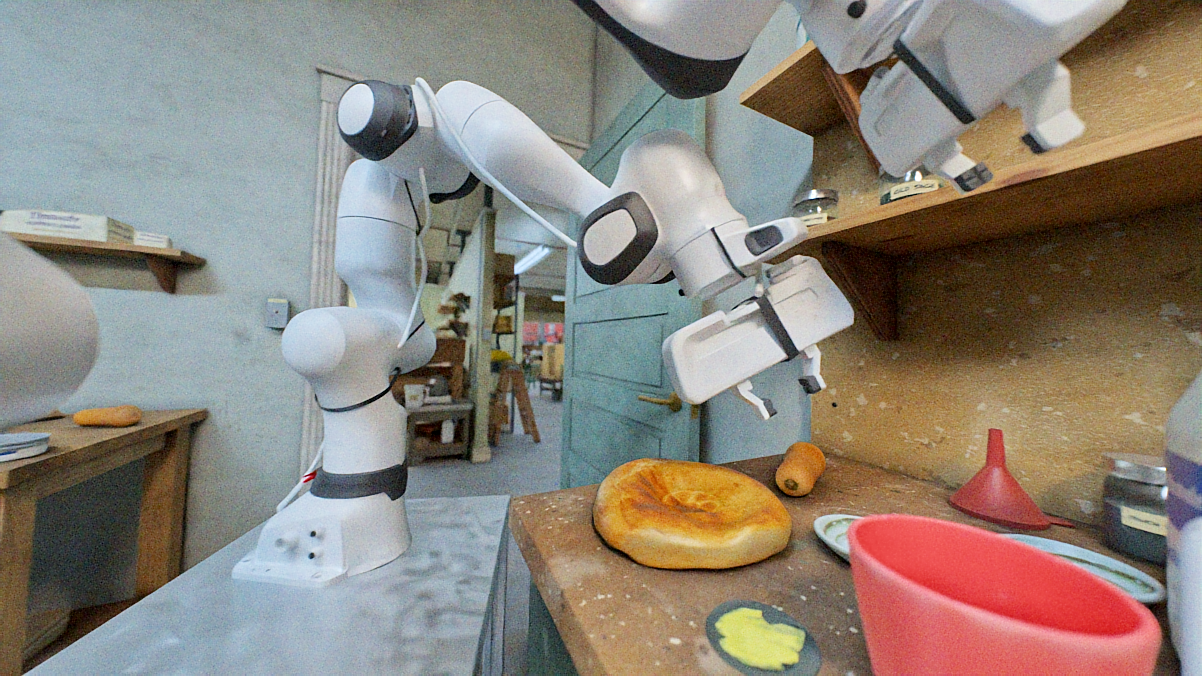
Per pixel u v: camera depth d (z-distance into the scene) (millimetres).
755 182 991
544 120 1876
